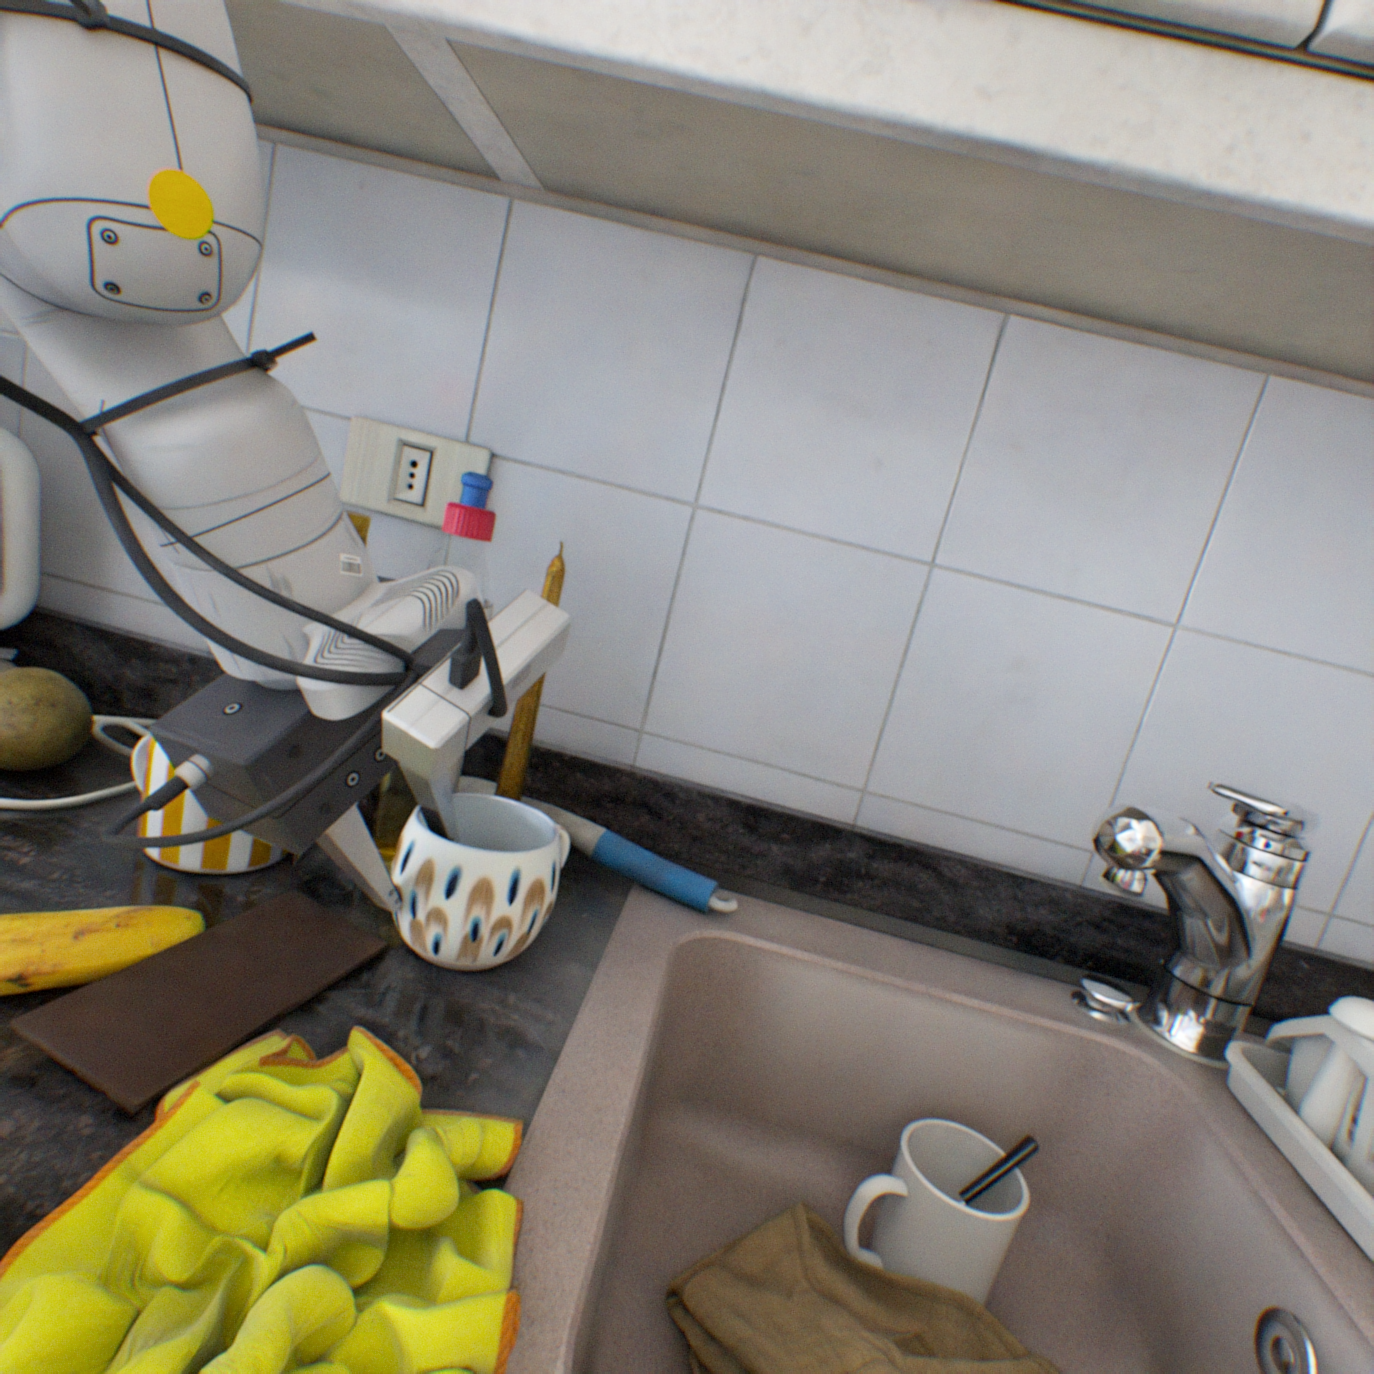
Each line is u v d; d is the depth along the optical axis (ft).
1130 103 1.052
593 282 2.179
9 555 2.207
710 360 2.184
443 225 2.190
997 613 2.225
